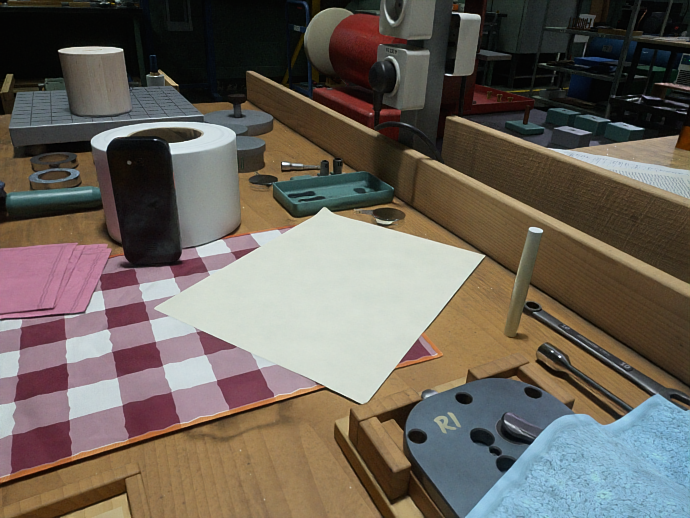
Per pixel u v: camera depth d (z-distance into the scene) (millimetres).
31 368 393
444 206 644
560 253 495
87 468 318
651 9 7276
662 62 6893
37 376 386
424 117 711
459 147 704
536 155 587
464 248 606
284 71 6084
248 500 303
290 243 592
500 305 500
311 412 367
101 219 639
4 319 447
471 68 690
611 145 885
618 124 1074
